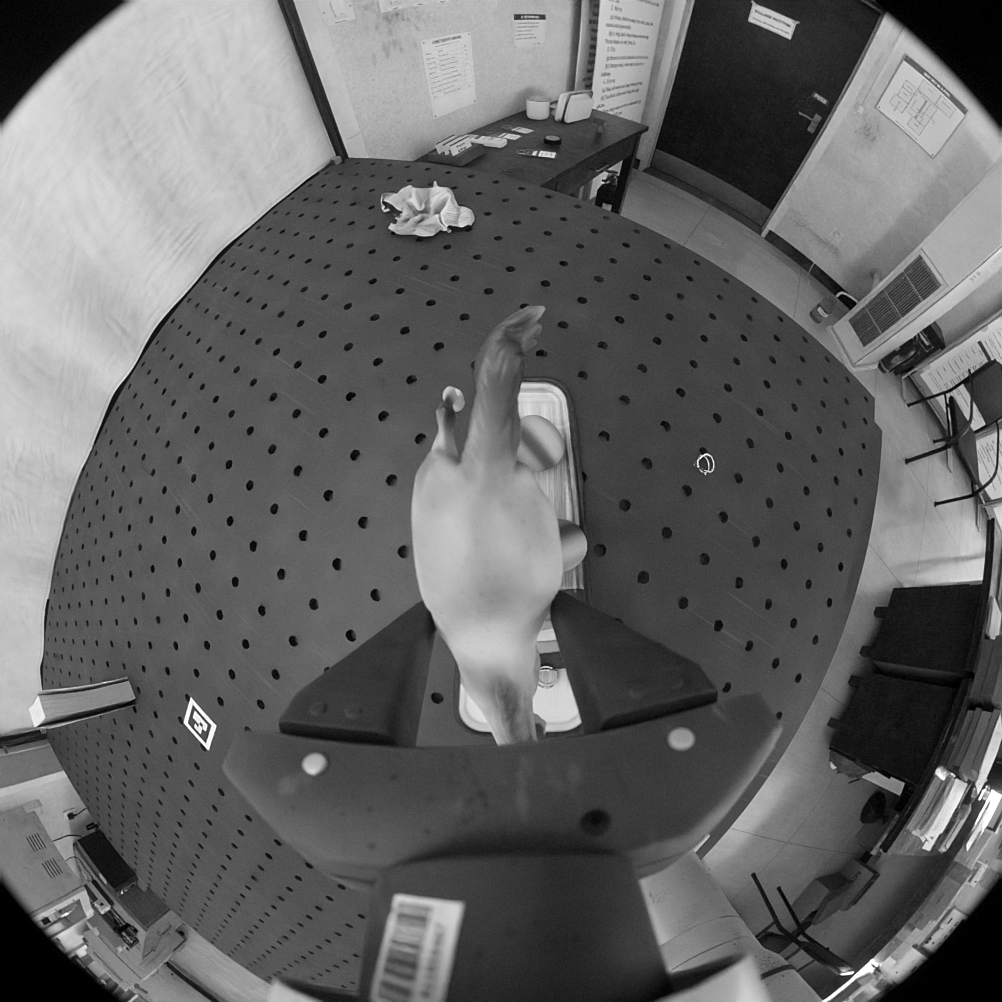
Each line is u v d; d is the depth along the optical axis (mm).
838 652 1073
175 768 272
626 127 747
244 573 328
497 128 734
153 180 217
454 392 179
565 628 119
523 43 485
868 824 727
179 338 409
